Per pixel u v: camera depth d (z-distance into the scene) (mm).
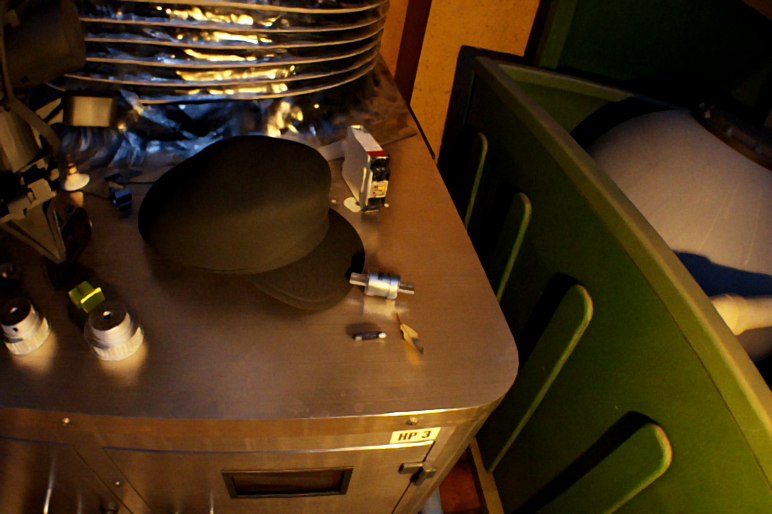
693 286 458
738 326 500
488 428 953
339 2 597
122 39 495
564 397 689
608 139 922
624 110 1156
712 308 434
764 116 1265
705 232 693
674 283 463
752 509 319
